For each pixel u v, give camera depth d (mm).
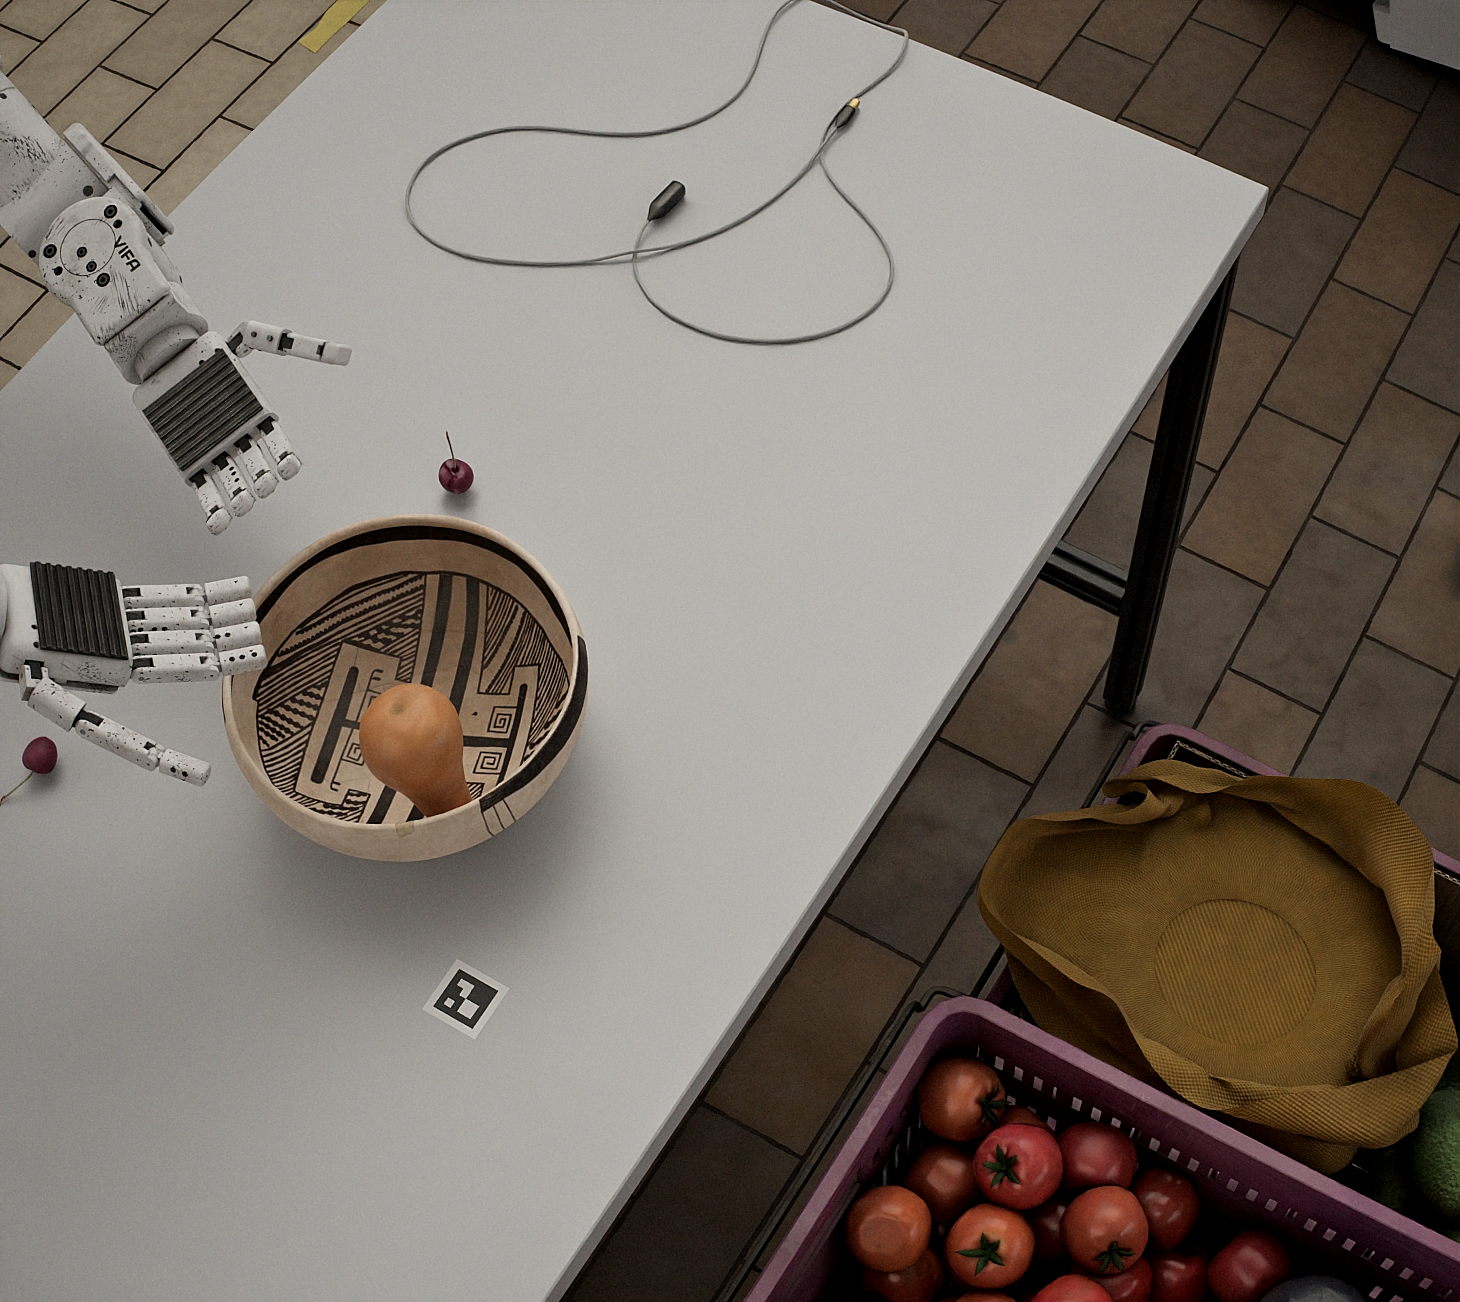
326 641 1525
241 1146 1357
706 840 1468
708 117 1834
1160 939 1795
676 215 1773
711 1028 1395
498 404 1672
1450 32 2925
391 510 1622
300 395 1684
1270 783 1838
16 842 1479
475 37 1901
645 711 1523
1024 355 1684
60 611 1306
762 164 1802
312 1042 1395
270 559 1601
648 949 1426
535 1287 1304
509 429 1659
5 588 1279
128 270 1487
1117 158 1798
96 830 1483
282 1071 1384
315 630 1521
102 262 1491
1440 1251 1426
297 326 1723
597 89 1858
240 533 1615
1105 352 1684
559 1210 1331
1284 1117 1659
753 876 1452
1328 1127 1658
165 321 1500
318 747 1494
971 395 1664
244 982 1419
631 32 1897
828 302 1718
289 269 1756
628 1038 1392
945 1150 1558
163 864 1467
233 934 1438
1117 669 2377
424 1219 1329
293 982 1418
